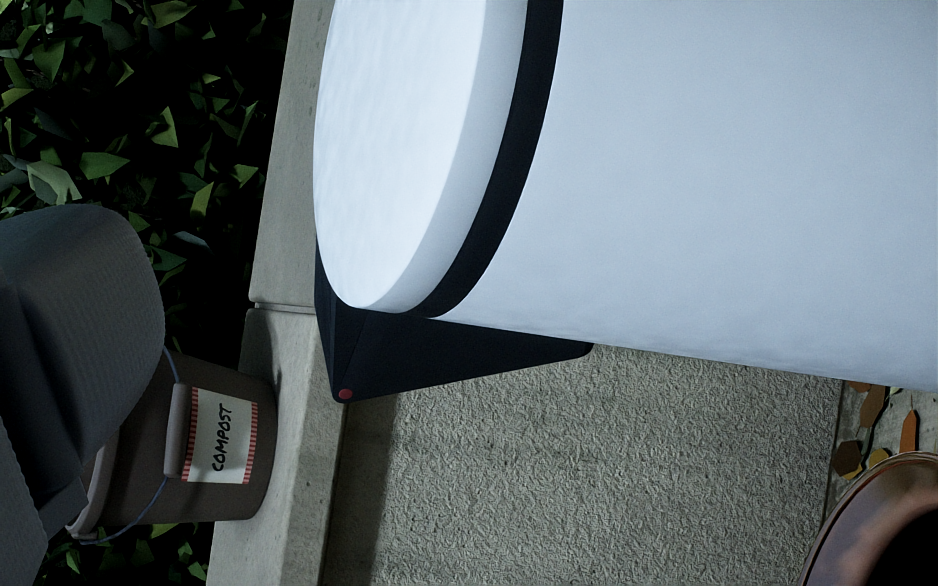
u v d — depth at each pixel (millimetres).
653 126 1509
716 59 1517
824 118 1542
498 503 2335
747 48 1525
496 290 1567
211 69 2810
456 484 2321
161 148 2687
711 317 1608
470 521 2327
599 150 1504
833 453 2441
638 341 1649
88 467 2393
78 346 230
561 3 1486
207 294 2814
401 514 2305
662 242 1547
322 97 1747
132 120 2782
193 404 2267
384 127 1582
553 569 2354
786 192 1547
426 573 2314
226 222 2617
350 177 1641
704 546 2403
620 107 1500
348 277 1630
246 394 2307
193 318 2810
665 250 1552
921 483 588
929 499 589
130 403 240
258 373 2403
